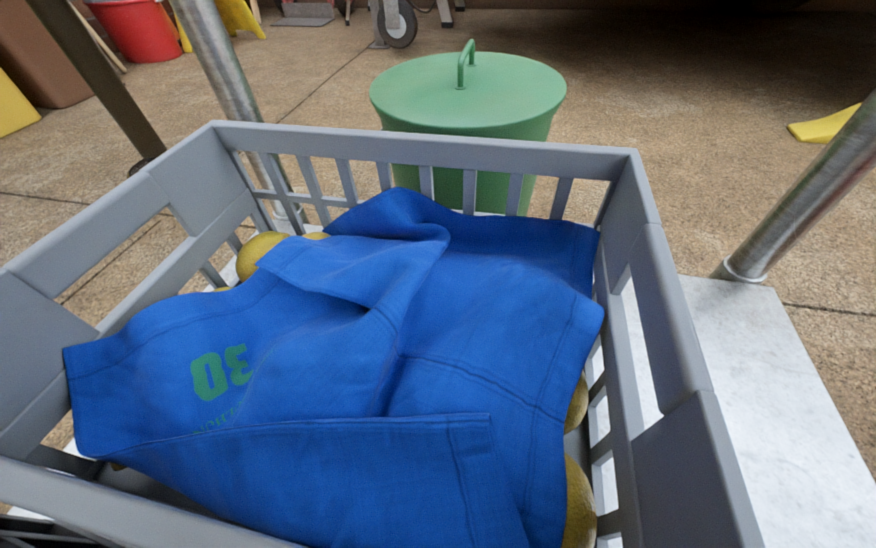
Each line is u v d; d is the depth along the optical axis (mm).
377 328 230
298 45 1974
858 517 248
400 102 502
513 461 210
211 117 1356
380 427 200
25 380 225
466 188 328
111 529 119
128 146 1218
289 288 297
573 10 2267
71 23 797
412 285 251
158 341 245
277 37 2106
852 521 246
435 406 213
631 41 1786
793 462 272
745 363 329
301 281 282
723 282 395
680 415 153
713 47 1675
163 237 876
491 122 460
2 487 129
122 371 252
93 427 239
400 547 190
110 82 889
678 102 1283
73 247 237
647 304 194
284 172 468
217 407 252
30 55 1338
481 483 198
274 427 208
